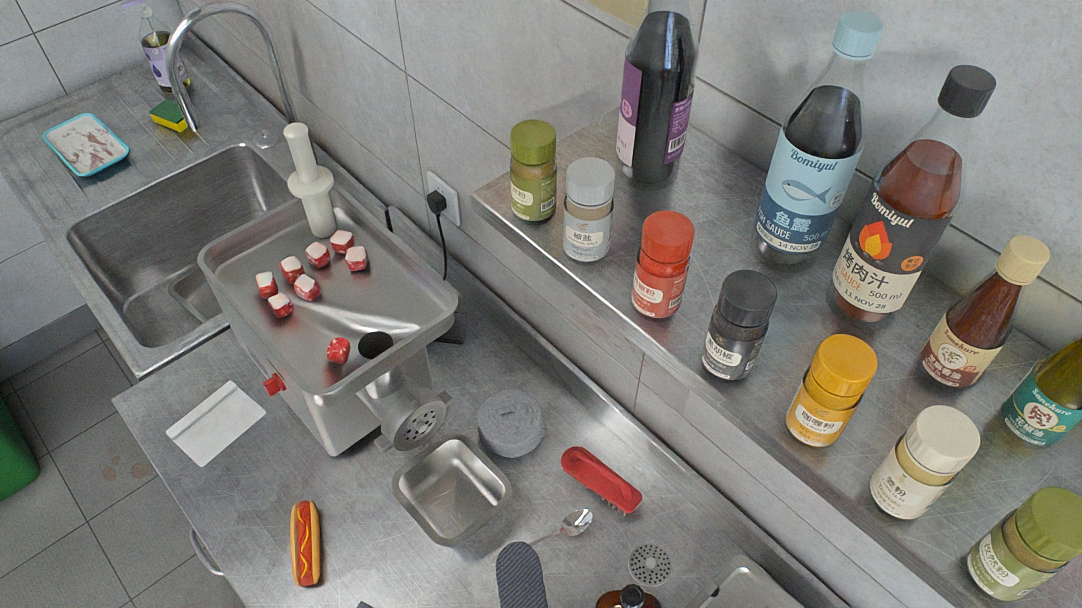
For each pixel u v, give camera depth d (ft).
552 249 2.490
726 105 2.725
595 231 2.315
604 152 2.797
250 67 6.541
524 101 3.675
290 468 4.539
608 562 4.204
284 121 6.347
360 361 3.771
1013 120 1.990
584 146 2.817
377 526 4.320
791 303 2.357
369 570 4.161
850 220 2.579
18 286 7.704
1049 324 2.220
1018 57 1.897
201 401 4.823
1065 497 1.598
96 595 6.771
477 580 4.134
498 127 3.984
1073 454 2.034
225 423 4.717
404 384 4.058
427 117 4.531
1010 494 1.960
